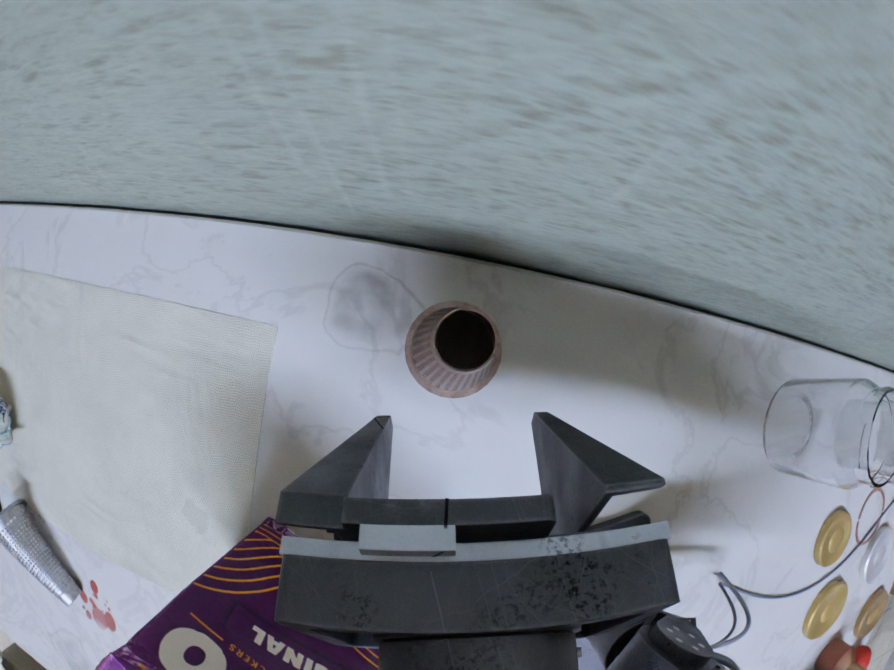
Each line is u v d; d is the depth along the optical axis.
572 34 0.089
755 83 0.080
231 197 0.278
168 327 0.310
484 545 0.095
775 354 0.316
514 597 0.084
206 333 0.311
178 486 0.300
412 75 0.123
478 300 0.316
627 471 0.112
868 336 0.248
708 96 0.094
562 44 0.094
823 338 0.304
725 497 0.306
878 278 0.149
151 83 0.129
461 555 0.093
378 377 0.311
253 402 0.307
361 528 0.094
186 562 0.294
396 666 0.083
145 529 0.296
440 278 0.317
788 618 0.293
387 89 0.133
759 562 0.300
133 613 0.288
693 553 0.301
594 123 0.128
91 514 0.295
